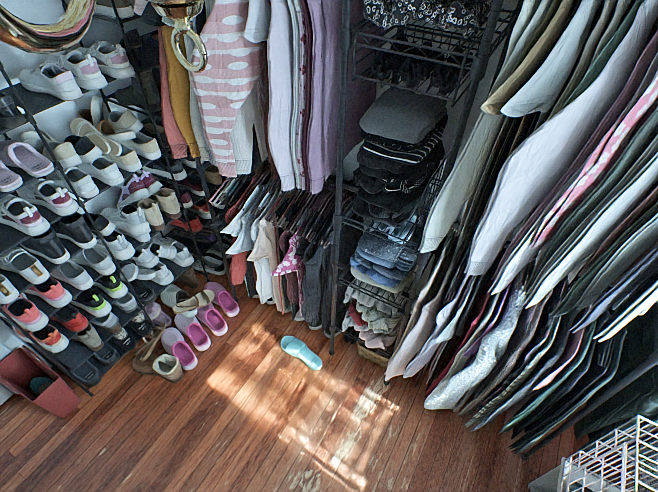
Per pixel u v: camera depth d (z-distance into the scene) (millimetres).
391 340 1674
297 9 889
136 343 1908
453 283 1277
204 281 2282
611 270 832
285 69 1004
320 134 1122
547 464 1632
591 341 1156
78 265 1535
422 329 1397
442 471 1608
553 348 1275
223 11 932
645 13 581
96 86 1269
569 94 706
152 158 1577
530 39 675
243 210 1535
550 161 751
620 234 801
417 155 1036
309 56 957
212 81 1055
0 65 1037
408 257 1339
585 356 1151
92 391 1819
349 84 1168
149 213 1689
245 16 957
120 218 1676
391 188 1093
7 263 1334
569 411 1251
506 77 725
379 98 1084
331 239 1443
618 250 786
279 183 1570
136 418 1737
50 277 1474
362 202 1259
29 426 1707
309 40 929
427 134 1073
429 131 1084
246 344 2001
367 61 1222
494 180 1056
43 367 1716
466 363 1473
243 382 1860
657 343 1014
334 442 1680
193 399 1800
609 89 662
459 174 888
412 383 1869
